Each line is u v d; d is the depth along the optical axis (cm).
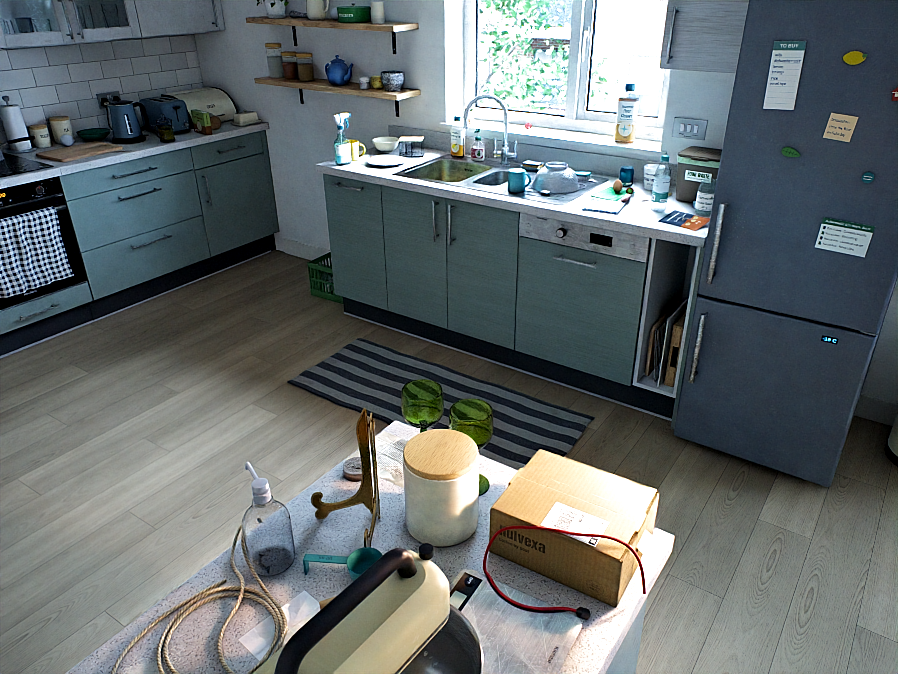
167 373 356.9
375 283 381.5
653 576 120.4
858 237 229.0
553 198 310.6
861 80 212.6
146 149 397.6
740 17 255.3
